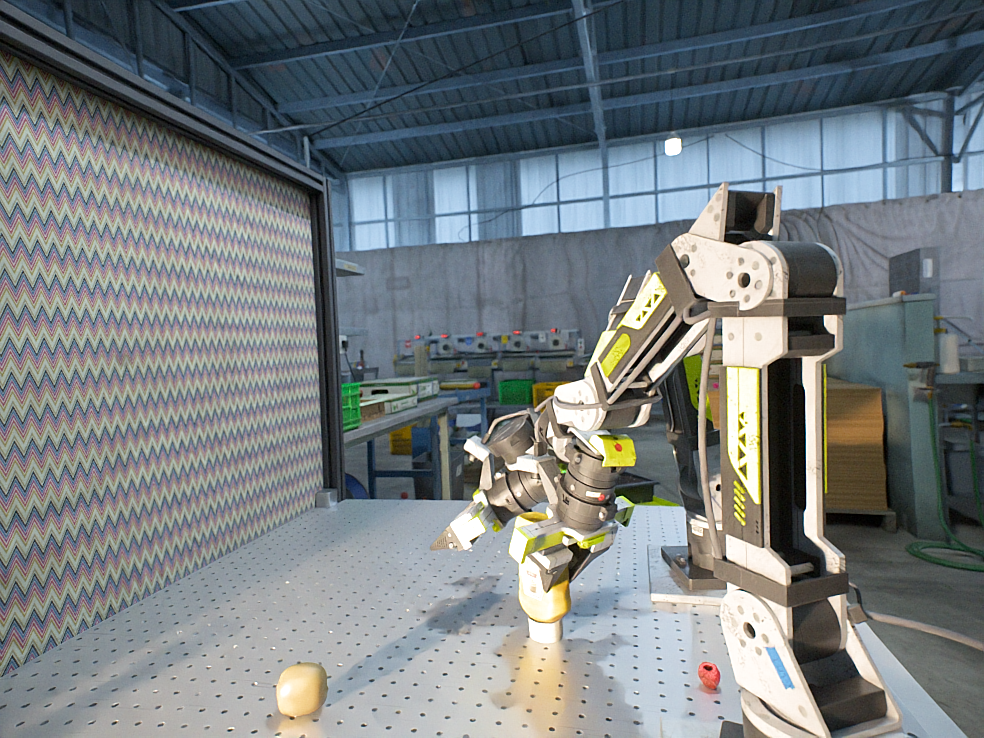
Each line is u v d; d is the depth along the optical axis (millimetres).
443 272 10212
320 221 1490
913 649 2243
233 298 1198
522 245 9939
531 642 761
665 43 7540
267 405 1291
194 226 1104
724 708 618
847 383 3856
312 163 10011
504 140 9755
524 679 680
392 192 10615
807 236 8848
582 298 9672
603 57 7722
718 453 909
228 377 1174
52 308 835
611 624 801
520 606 864
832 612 465
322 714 634
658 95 8504
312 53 7625
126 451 941
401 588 947
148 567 975
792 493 499
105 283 917
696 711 614
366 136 9580
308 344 1460
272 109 8718
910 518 3425
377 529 1260
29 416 800
